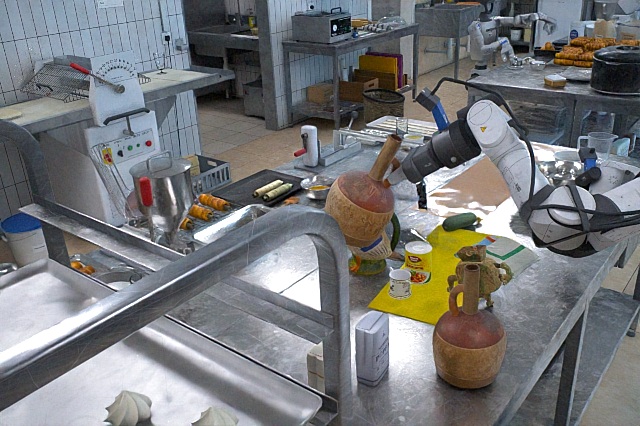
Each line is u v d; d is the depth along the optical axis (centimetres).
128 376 76.0
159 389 73.5
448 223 200.8
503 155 117.1
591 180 168.9
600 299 278.2
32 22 393.4
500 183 239.8
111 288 93.3
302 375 141.1
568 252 113.0
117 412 67.4
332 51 548.2
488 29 452.2
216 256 47.4
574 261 182.8
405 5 754.9
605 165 169.1
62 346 38.0
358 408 130.6
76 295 94.0
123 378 75.7
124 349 81.0
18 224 364.4
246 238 49.8
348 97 620.0
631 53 341.9
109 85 363.2
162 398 72.0
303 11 568.7
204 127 628.6
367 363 134.4
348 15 562.2
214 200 221.3
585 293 168.0
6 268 171.3
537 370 144.2
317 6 611.0
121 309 41.2
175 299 44.7
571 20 844.6
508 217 212.0
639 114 343.6
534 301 164.5
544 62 418.5
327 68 646.7
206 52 659.3
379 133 298.3
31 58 398.1
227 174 483.7
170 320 83.9
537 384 229.0
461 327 129.7
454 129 125.2
